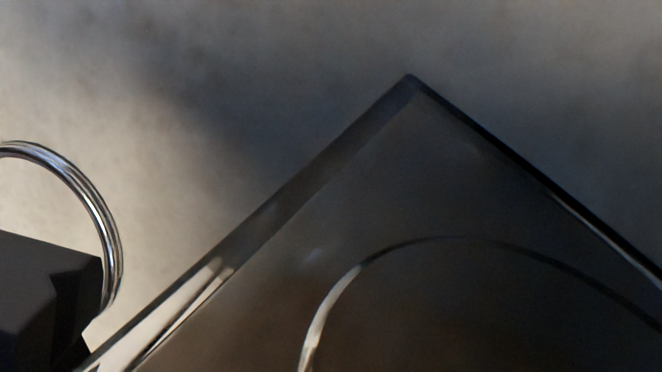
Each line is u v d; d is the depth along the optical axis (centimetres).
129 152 12.5
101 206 13.1
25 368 5.8
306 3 9.8
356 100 10.0
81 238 13.8
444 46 9.0
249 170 11.3
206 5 10.7
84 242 13.8
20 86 13.3
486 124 9.0
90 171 13.1
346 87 10.0
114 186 12.9
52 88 12.9
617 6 7.6
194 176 11.9
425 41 9.1
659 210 8.1
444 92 9.2
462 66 9.0
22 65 13.1
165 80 11.6
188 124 11.6
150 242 12.9
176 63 11.4
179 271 12.8
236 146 11.3
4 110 13.7
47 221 14.2
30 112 13.4
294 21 10.0
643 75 7.7
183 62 11.3
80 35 12.2
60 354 6.7
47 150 13.4
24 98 13.4
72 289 6.5
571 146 8.5
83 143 13.0
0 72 13.4
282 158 10.9
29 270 6.4
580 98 8.3
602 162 8.4
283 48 10.3
